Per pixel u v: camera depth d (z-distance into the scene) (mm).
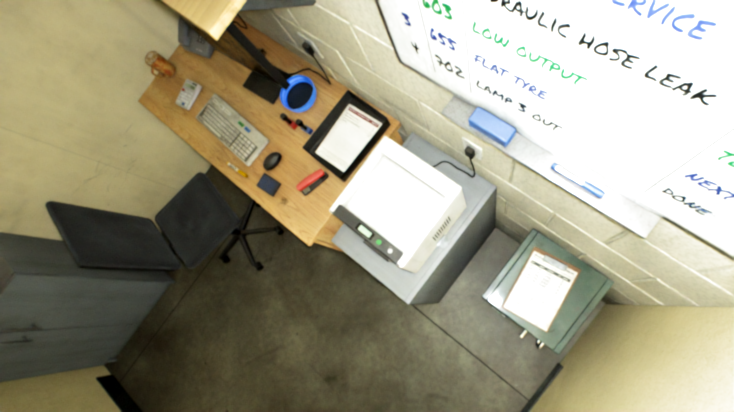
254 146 1411
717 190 492
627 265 1051
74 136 1690
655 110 440
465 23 538
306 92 1414
